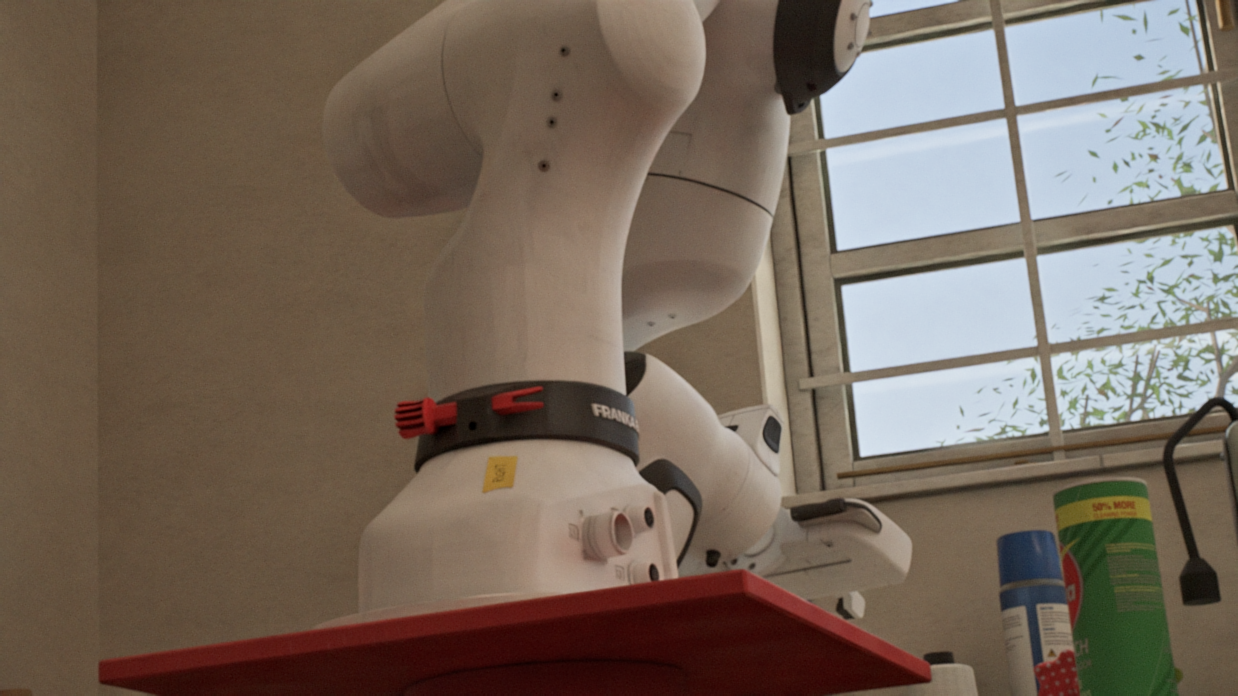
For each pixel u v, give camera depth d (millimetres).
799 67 1510
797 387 2255
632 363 1573
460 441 1161
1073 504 1568
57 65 2403
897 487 2071
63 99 2404
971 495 2060
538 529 1085
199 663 1079
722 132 1577
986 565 2038
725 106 1573
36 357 2260
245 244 2373
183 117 2441
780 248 2302
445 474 1137
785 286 2289
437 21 1286
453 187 1289
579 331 1198
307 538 2255
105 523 2331
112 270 2415
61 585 2239
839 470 2230
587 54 1194
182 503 2310
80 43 2464
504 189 1207
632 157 1223
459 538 1085
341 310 2315
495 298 1197
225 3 2466
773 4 1500
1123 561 1543
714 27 1517
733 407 2154
